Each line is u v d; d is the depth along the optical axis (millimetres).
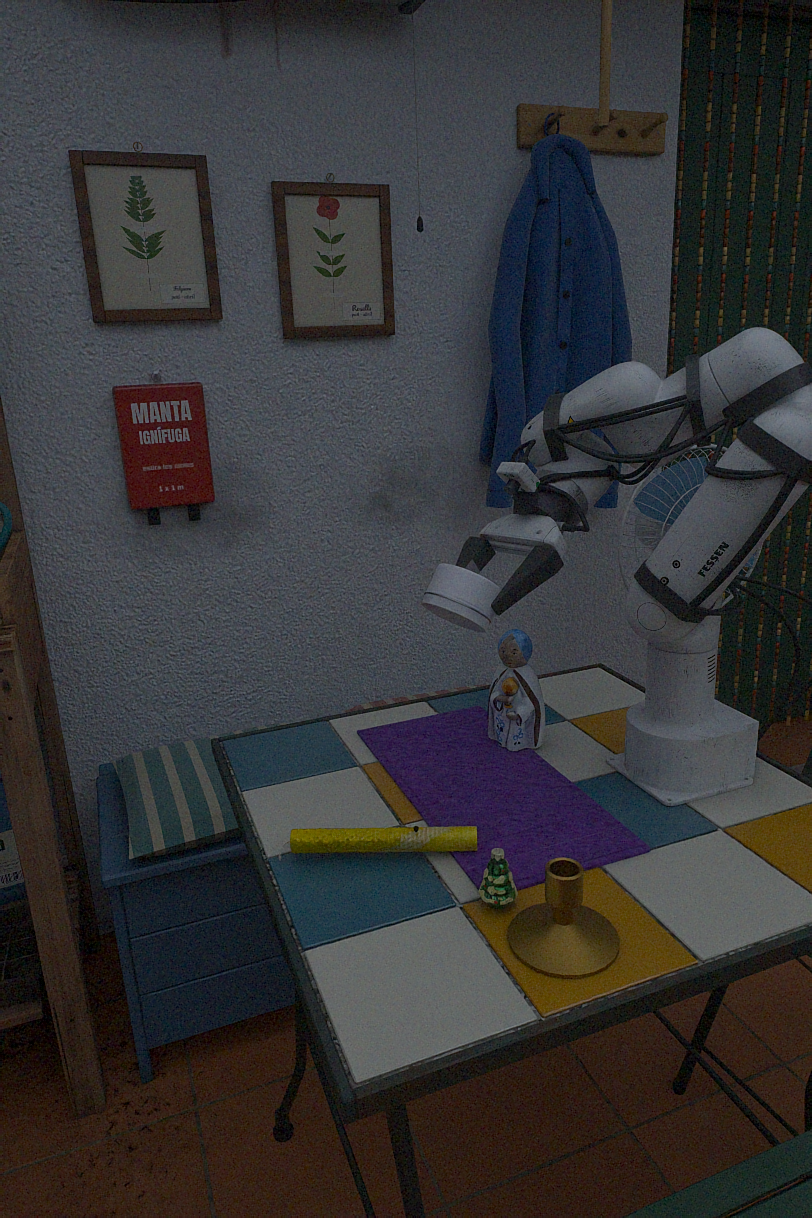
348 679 1941
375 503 1851
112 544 1669
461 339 1822
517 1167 1302
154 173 1509
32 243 1483
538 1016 667
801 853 859
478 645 2047
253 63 1536
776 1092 1412
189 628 1771
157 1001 1449
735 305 2277
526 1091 1435
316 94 1588
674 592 827
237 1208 1258
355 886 838
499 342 1715
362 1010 678
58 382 1557
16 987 1335
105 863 1368
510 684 1069
